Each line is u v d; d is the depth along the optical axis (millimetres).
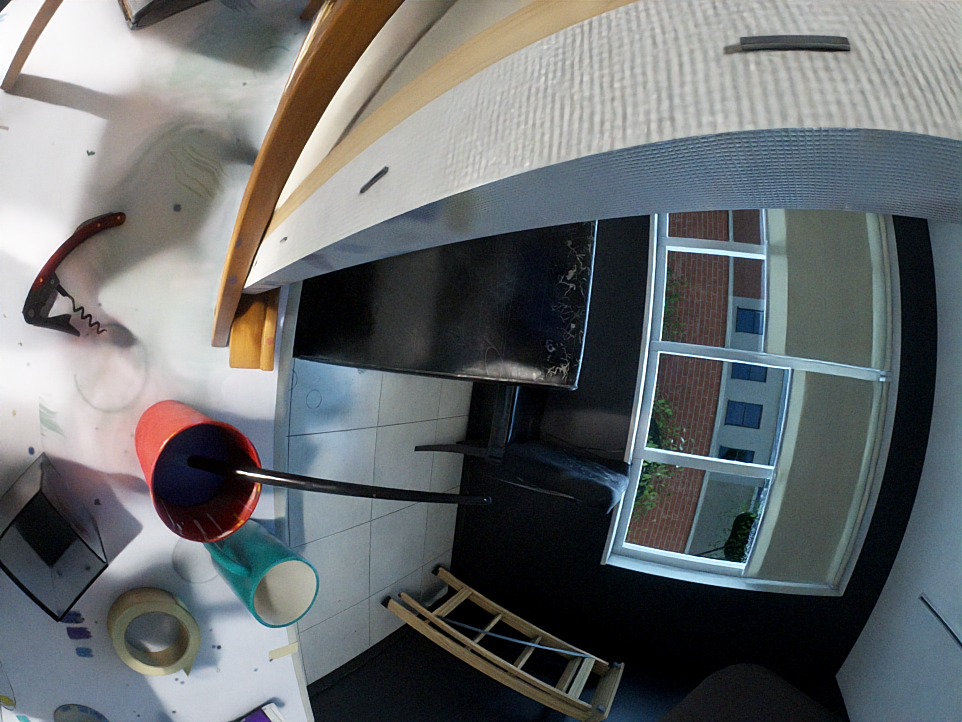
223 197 266
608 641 1719
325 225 82
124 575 187
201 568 266
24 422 118
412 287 595
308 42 213
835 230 1368
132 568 196
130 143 168
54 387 146
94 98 119
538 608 1934
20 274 107
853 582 1096
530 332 537
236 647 286
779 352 1538
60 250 132
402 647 1611
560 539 1912
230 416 306
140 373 220
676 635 1546
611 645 1707
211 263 270
